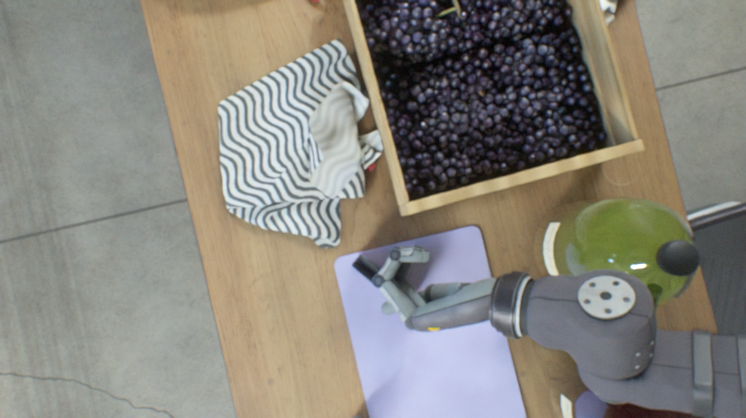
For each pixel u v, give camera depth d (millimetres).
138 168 1760
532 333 606
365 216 1025
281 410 1014
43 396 1737
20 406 1735
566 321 577
